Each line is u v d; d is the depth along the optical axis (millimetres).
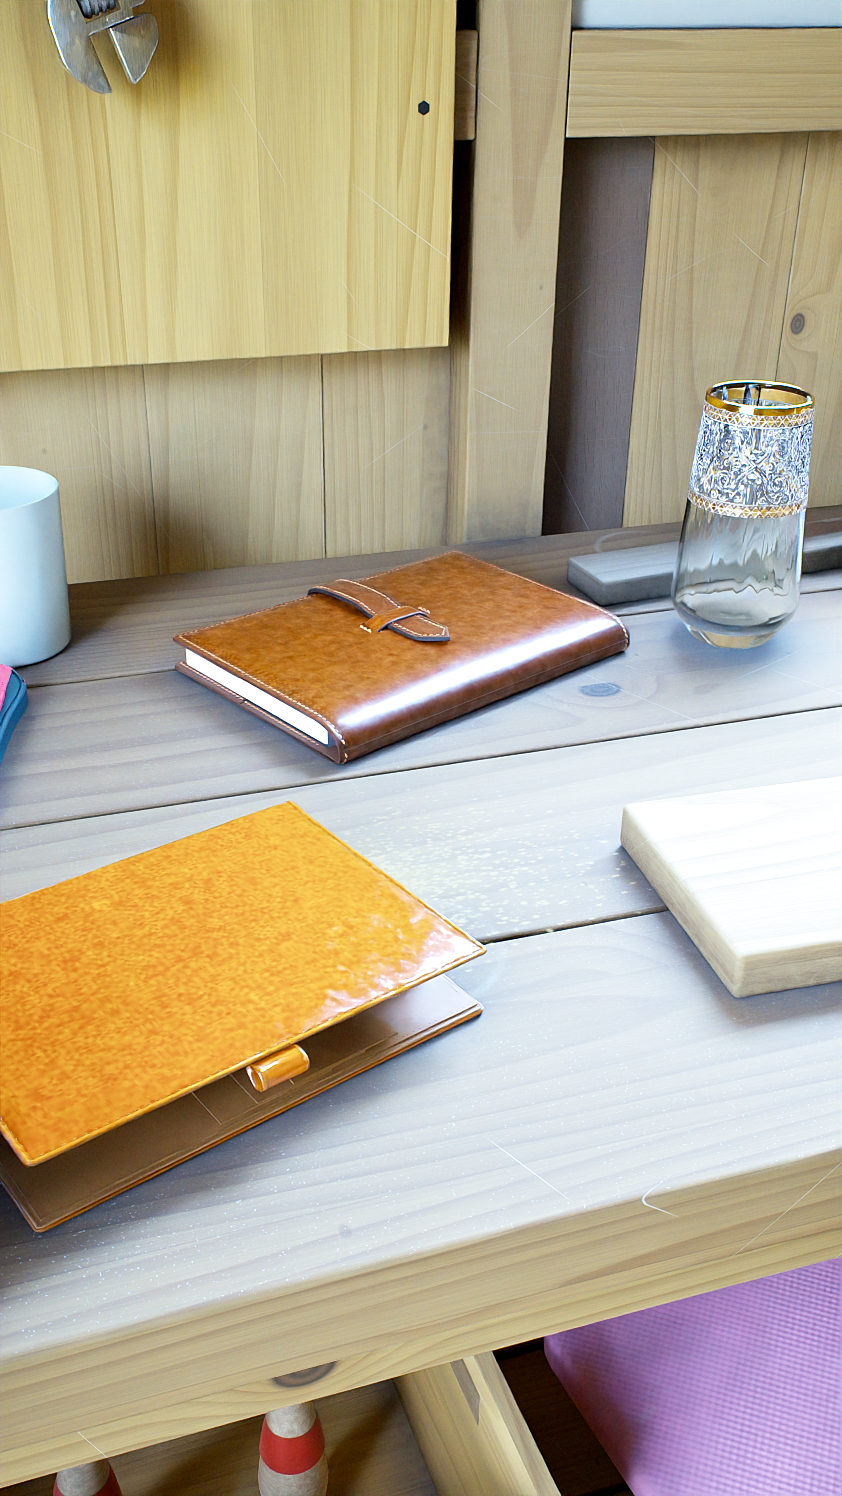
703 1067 534
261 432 980
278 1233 461
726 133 948
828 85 954
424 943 545
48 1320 431
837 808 657
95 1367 432
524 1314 562
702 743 758
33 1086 473
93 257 843
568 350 1023
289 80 833
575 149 960
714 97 933
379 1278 454
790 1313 1107
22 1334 427
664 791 713
